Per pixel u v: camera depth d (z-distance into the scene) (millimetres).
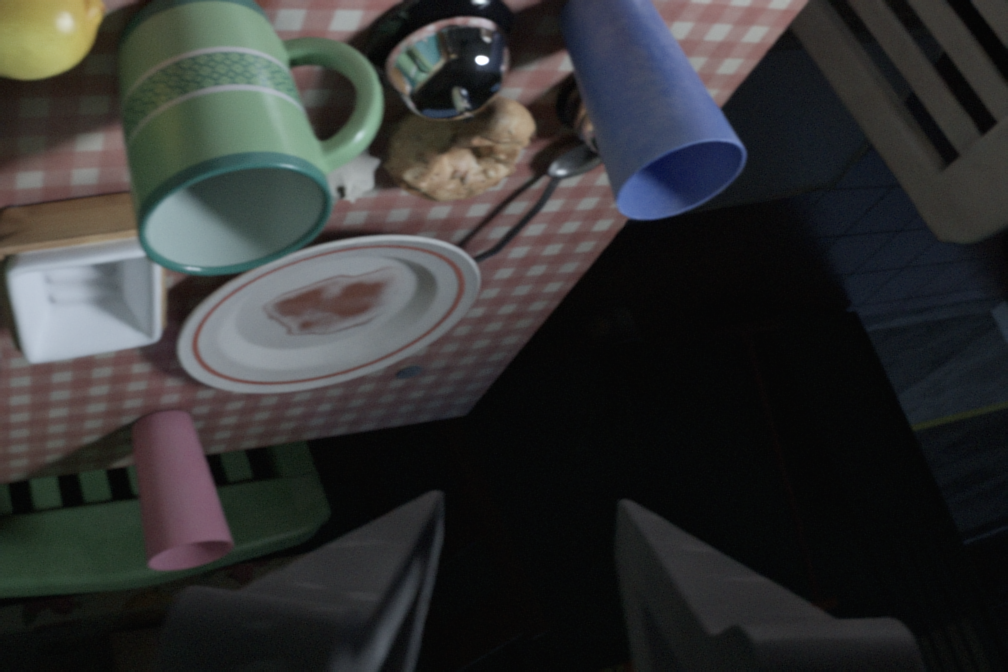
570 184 796
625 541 184
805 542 3144
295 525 1121
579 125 686
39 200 611
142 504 886
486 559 2905
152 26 496
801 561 3275
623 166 559
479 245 835
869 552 3173
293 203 534
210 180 547
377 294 842
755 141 1544
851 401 3496
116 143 591
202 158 458
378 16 571
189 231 528
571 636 2883
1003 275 4045
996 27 914
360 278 812
